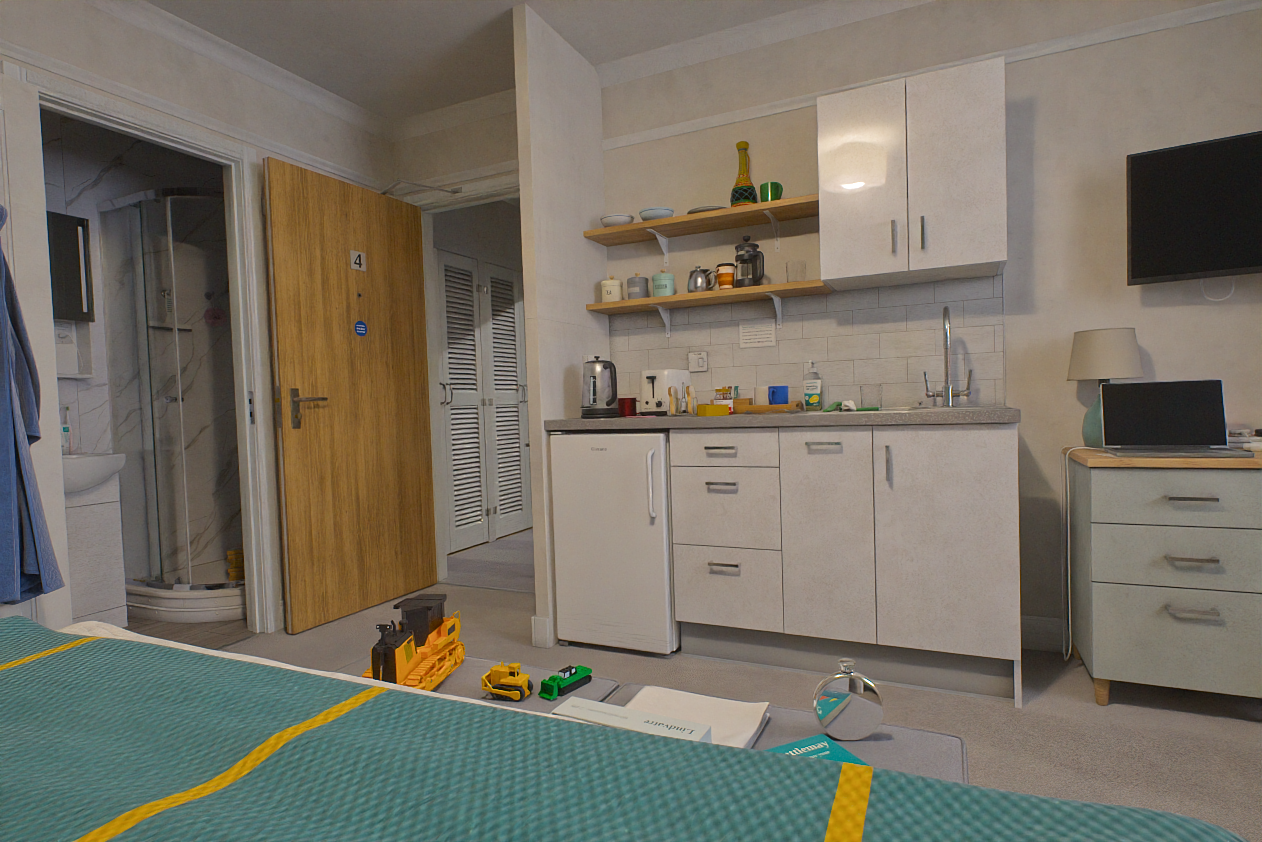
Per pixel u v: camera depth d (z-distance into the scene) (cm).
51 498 218.9
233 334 293.6
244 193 287.1
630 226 283.6
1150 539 190.8
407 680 115.5
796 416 220.5
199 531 369.9
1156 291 227.0
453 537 440.7
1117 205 230.4
